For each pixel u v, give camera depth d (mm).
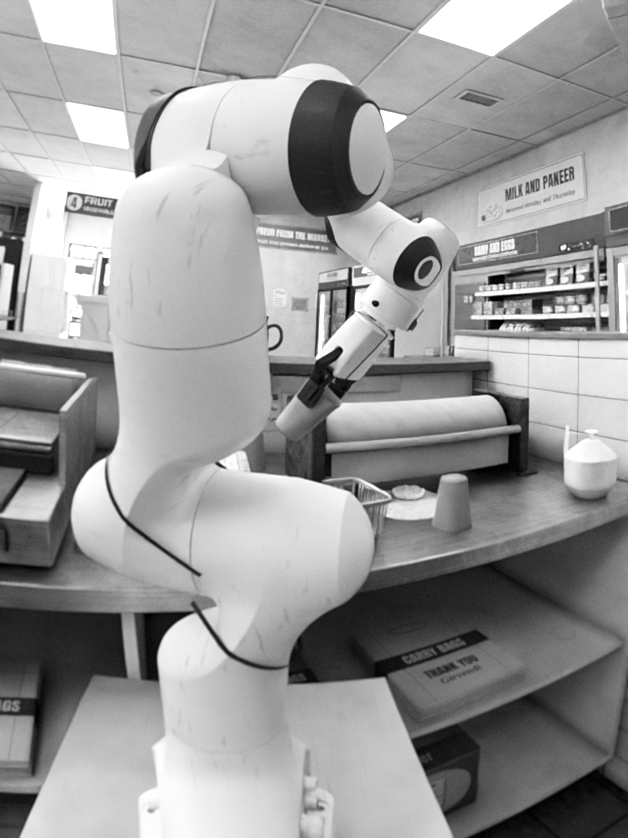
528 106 4133
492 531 768
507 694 673
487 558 707
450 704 637
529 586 1116
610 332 1161
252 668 262
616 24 1843
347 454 959
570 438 1176
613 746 714
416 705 619
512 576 1181
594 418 1125
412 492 942
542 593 1069
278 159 331
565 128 4568
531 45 3202
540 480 1053
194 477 326
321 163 325
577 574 996
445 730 714
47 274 6863
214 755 225
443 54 3368
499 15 2877
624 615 843
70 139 5118
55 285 6887
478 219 5755
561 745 762
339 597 288
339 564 291
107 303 7230
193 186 290
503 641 864
